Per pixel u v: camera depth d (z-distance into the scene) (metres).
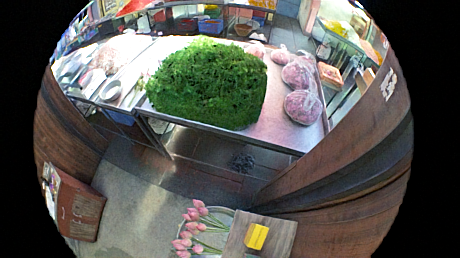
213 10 3.760
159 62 1.314
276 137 0.893
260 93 0.860
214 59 0.842
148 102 1.011
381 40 1.883
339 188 0.302
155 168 1.711
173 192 1.586
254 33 3.267
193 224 0.770
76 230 0.805
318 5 2.639
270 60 1.349
